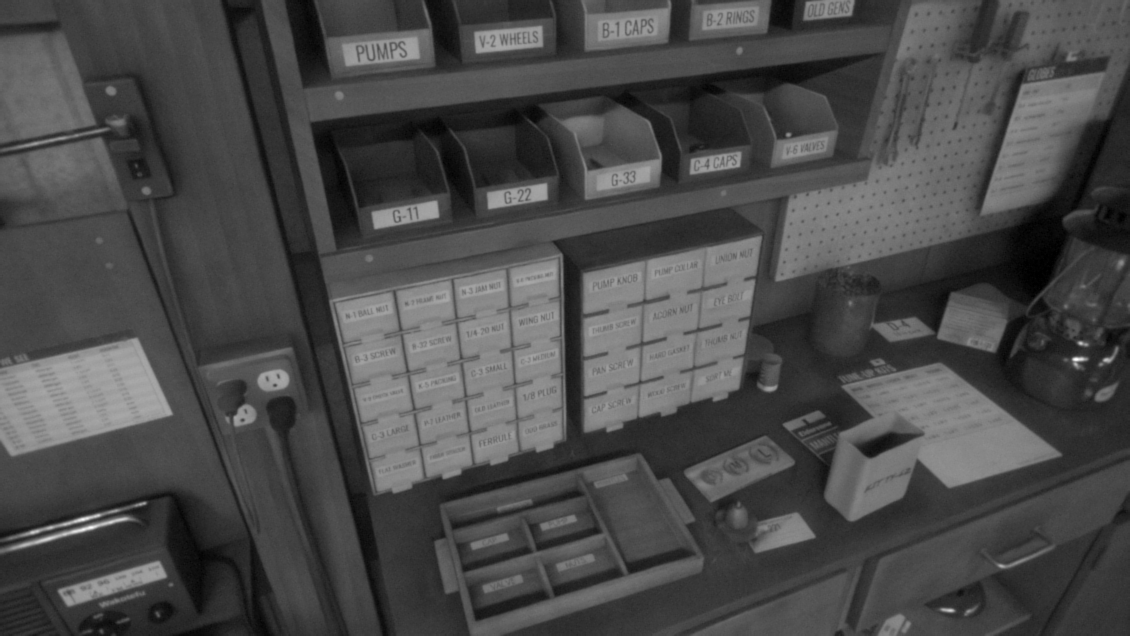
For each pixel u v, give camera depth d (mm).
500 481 1043
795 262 1303
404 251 785
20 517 1007
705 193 900
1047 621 1391
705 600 869
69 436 973
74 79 818
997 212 1450
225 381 823
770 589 884
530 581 889
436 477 1048
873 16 903
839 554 924
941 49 1182
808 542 941
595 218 857
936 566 1025
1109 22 1298
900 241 1383
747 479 1027
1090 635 1477
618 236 1046
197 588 1065
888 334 1347
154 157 709
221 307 833
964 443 1095
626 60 771
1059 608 1360
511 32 738
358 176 920
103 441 997
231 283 824
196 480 1085
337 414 1180
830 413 1161
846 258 1349
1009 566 1029
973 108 1278
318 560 883
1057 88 1287
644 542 937
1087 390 1135
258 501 991
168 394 998
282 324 873
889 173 1280
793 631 957
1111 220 1039
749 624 900
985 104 1249
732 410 1171
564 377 1045
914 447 943
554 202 857
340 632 1153
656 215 889
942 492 1012
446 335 930
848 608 1031
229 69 715
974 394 1195
